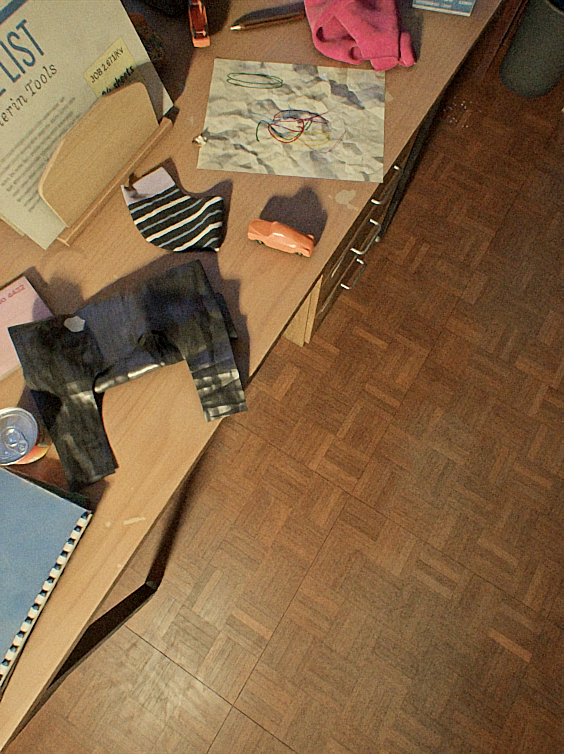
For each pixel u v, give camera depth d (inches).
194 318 19.71
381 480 46.43
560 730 40.41
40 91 18.29
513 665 41.82
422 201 56.12
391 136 24.03
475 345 50.77
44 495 17.97
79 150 19.63
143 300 19.62
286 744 39.87
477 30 26.28
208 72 25.14
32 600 16.87
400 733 40.20
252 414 48.24
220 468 46.59
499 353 50.53
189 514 45.27
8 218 19.34
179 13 26.39
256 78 25.03
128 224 22.32
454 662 41.83
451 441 47.66
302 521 45.20
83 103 19.92
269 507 45.55
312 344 50.58
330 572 43.90
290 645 42.07
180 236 21.95
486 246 54.41
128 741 39.80
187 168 23.30
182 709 40.53
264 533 44.84
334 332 51.02
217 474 46.41
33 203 19.93
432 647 42.16
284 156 23.56
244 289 21.38
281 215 22.57
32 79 17.87
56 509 17.81
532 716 40.69
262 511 45.43
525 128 59.53
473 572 44.06
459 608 43.13
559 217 55.68
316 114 24.37
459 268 53.52
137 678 41.17
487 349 50.65
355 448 47.34
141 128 22.35
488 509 45.74
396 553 44.45
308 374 49.58
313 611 42.91
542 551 44.67
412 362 50.11
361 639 42.28
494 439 47.77
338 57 25.11
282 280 21.54
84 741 39.76
